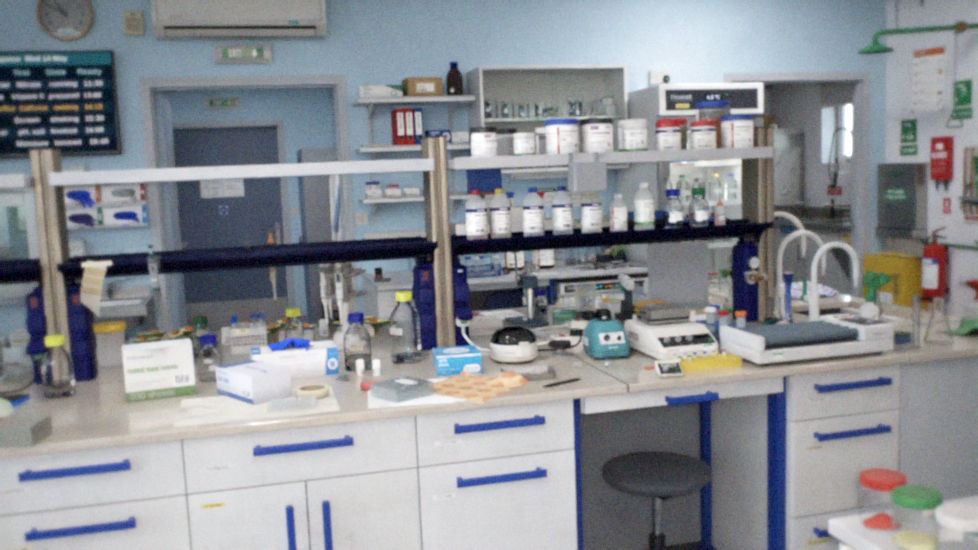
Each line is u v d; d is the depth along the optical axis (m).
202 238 9.111
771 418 2.775
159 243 5.413
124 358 2.529
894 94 6.476
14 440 2.136
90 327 2.874
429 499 2.455
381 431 2.402
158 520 2.281
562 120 3.067
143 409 2.462
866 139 6.549
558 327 3.489
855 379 2.755
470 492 2.482
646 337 2.862
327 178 8.372
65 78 5.138
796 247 9.063
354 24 5.573
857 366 2.705
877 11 6.474
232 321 3.194
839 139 9.560
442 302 3.109
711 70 6.199
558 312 3.545
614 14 5.984
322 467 2.372
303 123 9.169
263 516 2.347
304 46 5.513
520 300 5.383
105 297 5.366
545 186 5.988
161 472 2.271
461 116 5.800
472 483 2.438
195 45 5.357
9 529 2.195
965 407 2.870
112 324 3.080
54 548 2.226
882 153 6.606
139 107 5.315
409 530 2.450
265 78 5.466
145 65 5.299
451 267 3.104
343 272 3.200
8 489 2.184
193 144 8.996
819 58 6.396
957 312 6.029
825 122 9.529
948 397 2.850
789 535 2.779
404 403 2.410
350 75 5.599
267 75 5.468
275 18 5.246
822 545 2.789
